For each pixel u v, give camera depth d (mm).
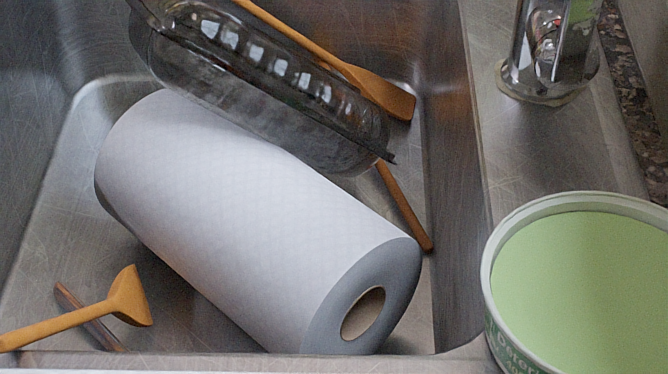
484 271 459
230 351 681
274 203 619
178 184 649
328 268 582
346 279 584
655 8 615
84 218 779
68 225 774
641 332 449
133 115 689
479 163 579
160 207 656
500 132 595
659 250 481
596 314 459
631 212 494
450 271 668
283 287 591
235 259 614
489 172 568
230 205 626
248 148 661
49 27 840
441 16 802
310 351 599
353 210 622
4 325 700
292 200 620
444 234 708
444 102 751
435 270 732
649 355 436
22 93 777
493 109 611
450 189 691
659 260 477
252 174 638
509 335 428
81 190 803
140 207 670
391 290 643
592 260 481
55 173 819
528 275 471
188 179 647
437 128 784
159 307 711
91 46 888
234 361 470
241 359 471
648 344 442
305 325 580
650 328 450
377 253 597
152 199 660
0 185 727
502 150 583
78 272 737
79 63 889
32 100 798
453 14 731
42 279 732
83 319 558
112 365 469
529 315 452
